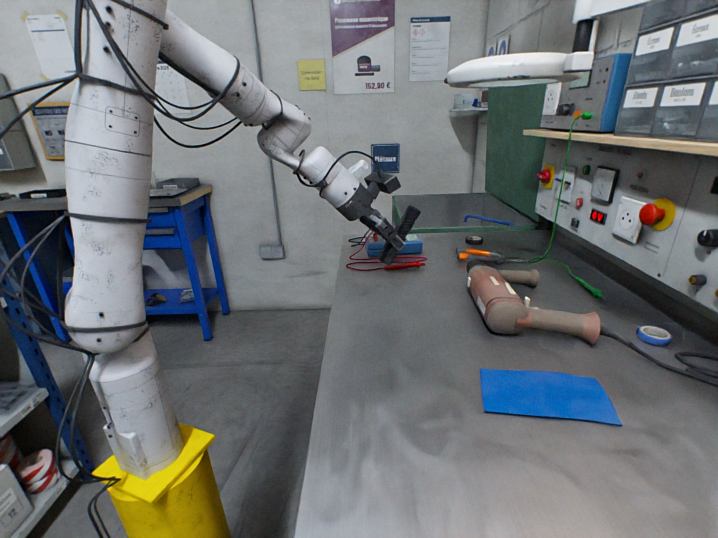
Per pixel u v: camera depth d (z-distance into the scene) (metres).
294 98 2.102
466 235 1.237
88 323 0.471
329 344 0.667
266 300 2.629
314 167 0.698
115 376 0.527
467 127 2.155
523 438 0.462
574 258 1.015
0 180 2.306
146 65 0.435
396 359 0.620
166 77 2.064
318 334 2.332
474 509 0.381
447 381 0.565
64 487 1.291
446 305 0.789
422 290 0.860
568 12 1.181
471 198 1.867
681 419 0.482
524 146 1.351
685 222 0.630
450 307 0.780
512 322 0.651
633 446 0.446
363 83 2.065
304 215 2.376
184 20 1.957
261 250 2.432
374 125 2.156
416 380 0.569
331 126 2.160
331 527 0.369
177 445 0.629
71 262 2.500
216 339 2.316
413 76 2.048
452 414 0.502
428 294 0.840
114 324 0.487
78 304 0.462
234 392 1.858
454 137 2.177
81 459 1.368
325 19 1.949
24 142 2.185
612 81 0.769
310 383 1.903
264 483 1.387
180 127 2.171
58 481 1.286
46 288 2.185
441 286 0.877
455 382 0.562
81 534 1.234
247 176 2.281
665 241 0.673
